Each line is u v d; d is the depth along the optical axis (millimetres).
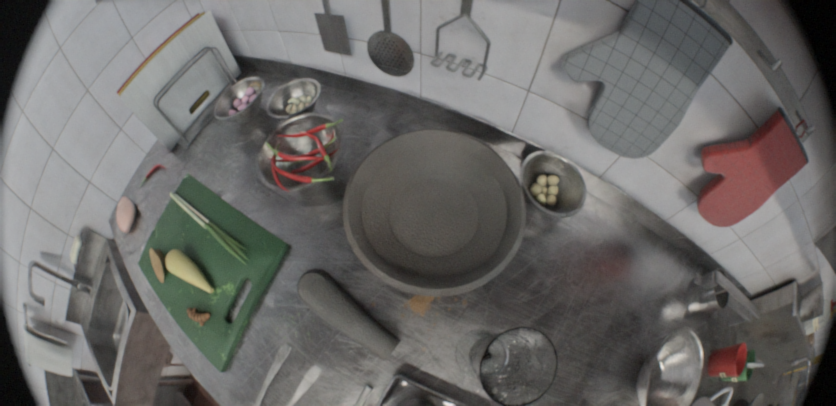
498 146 504
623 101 263
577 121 380
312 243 428
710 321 332
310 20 442
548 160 442
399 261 373
